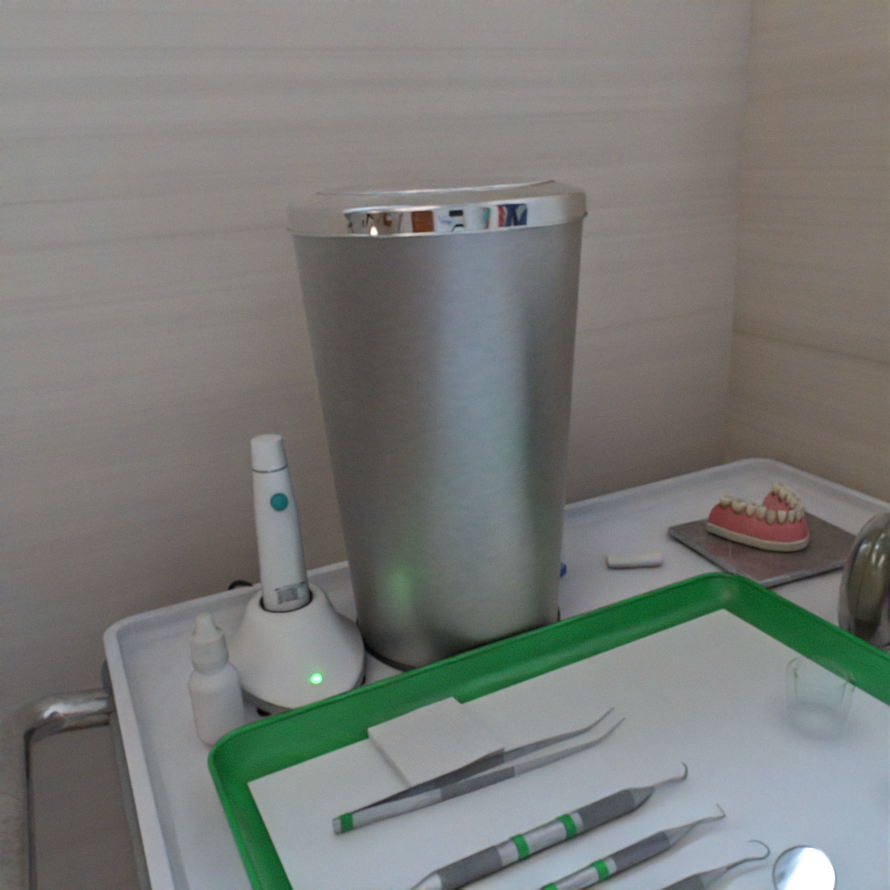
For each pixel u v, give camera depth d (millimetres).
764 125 715
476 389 427
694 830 369
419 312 410
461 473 443
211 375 592
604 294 719
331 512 662
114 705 490
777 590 567
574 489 762
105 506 585
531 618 497
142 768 411
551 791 396
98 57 511
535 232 411
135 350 566
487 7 607
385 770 415
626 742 425
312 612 483
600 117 671
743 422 802
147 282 557
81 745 625
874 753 409
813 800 382
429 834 375
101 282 545
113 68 516
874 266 647
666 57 682
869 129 629
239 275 582
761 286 751
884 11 602
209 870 368
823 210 678
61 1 495
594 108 666
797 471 726
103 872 661
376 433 444
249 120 558
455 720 438
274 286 595
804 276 707
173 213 553
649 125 693
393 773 412
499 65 623
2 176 506
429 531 457
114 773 643
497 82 625
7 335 530
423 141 613
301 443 636
